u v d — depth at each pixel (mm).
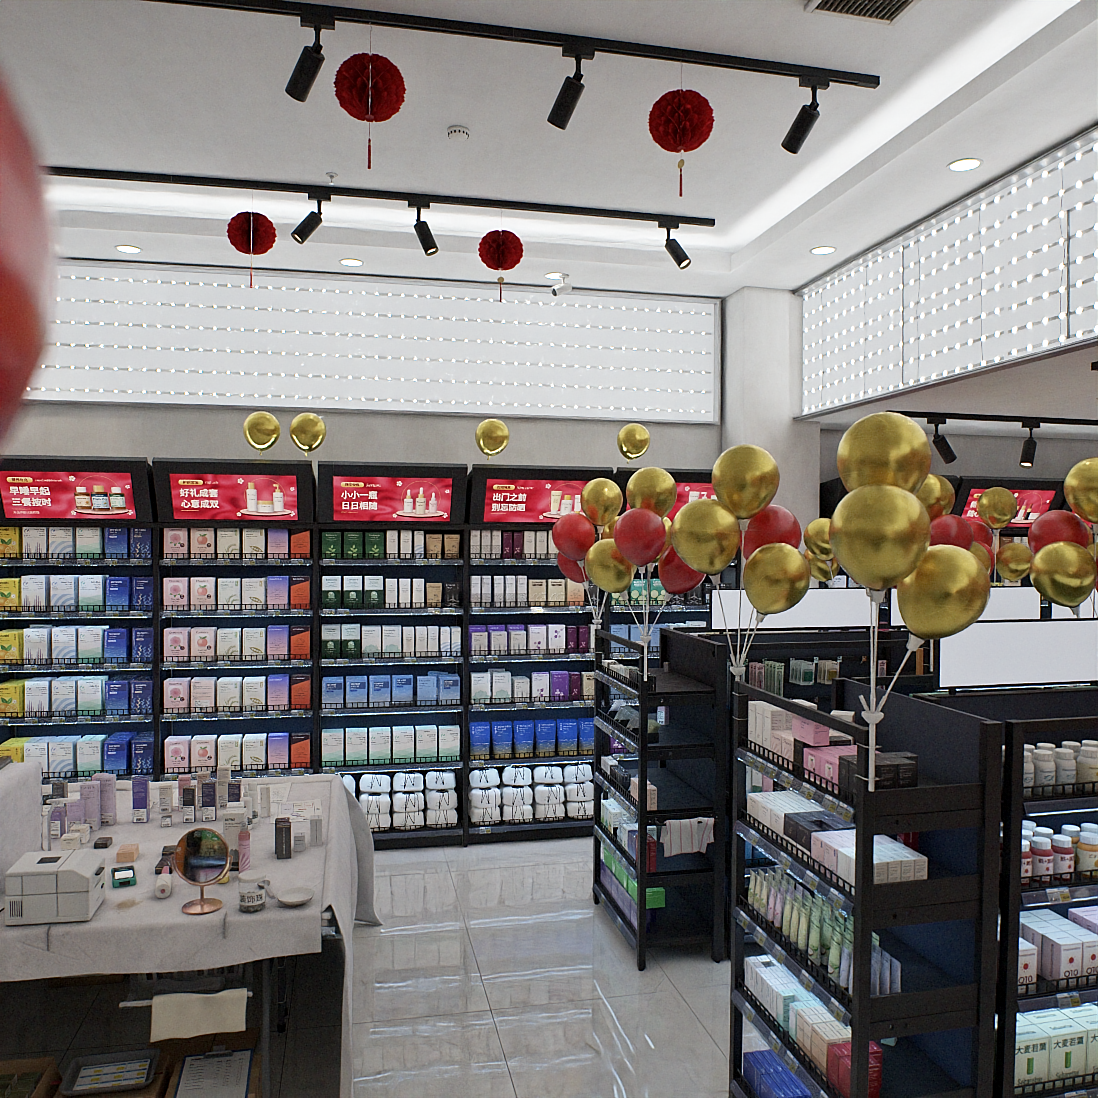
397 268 5708
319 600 5820
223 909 2836
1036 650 2821
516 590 5804
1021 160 3984
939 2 3139
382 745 5582
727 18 3265
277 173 4700
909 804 2306
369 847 4465
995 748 2347
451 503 5554
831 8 3157
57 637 5182
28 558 5118
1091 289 3718
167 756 5315
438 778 5739
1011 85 3318
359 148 4398
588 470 5616
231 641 5383
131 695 5264
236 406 5665
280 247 5288
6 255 236
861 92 3802
